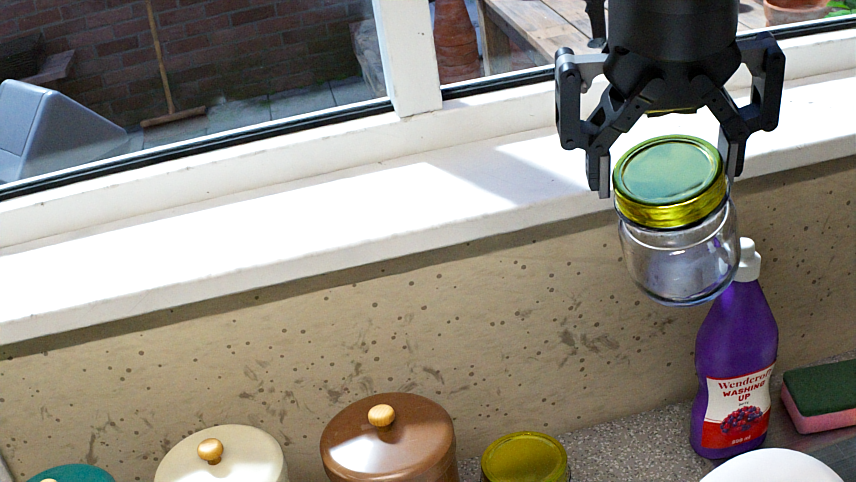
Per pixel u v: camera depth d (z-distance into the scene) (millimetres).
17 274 779
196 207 841
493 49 2859
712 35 478
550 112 886
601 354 881
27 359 756
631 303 859
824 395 843
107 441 814
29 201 826
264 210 816
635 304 860
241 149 853
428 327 824
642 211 554
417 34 826
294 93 4465
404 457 704
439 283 804
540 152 842
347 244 746
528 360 866
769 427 864
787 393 870
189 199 853
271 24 4342
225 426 764
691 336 895
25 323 717
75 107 2367
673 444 870
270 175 858
